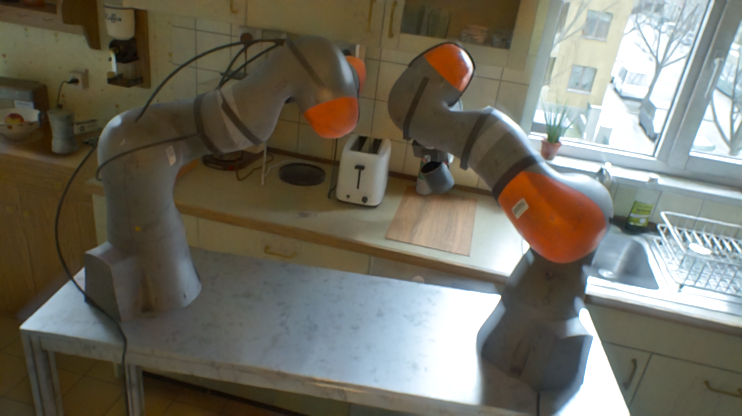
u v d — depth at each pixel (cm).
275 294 143.3
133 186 115.5
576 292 121.5
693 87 201.6
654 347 171.8
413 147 184.6
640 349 173.3
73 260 234.0
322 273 154.4
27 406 217.9
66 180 217.7
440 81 124.3
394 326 137.3
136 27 228.4
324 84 117.1
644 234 207.9
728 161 207.1
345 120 120.9
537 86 213.6
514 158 116.2
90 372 237.1
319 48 117.2
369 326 136.1
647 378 176.8
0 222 234.6
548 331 119.4
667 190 207.0
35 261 239.2
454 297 151.4
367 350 128.3
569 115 210.1
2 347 244.0
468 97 210.9
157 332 125.5
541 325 121.0
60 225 227.8
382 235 184.4
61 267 237.2
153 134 116.4
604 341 175.5
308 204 198.5
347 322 136.5
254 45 190.8
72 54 242.3
